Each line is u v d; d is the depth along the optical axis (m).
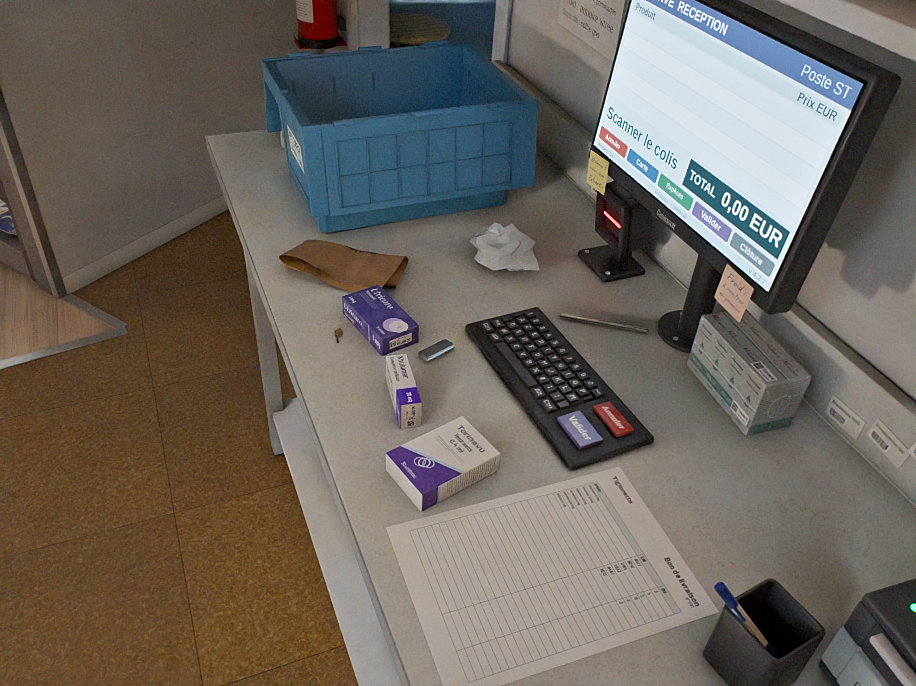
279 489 2.085
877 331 0.974
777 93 0.827
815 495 0.948
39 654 1.700
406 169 1.287
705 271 1.093
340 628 1.619
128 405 2.296
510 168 1.361
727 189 0.910
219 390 2.365
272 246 1.308
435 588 0.821
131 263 2.854
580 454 0.964
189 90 2.799
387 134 1.246
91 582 1.842
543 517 0.900
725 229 0.920
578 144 1.496
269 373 1.980
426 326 1.163
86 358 2.444
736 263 0.911
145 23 2.548
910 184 0.891
